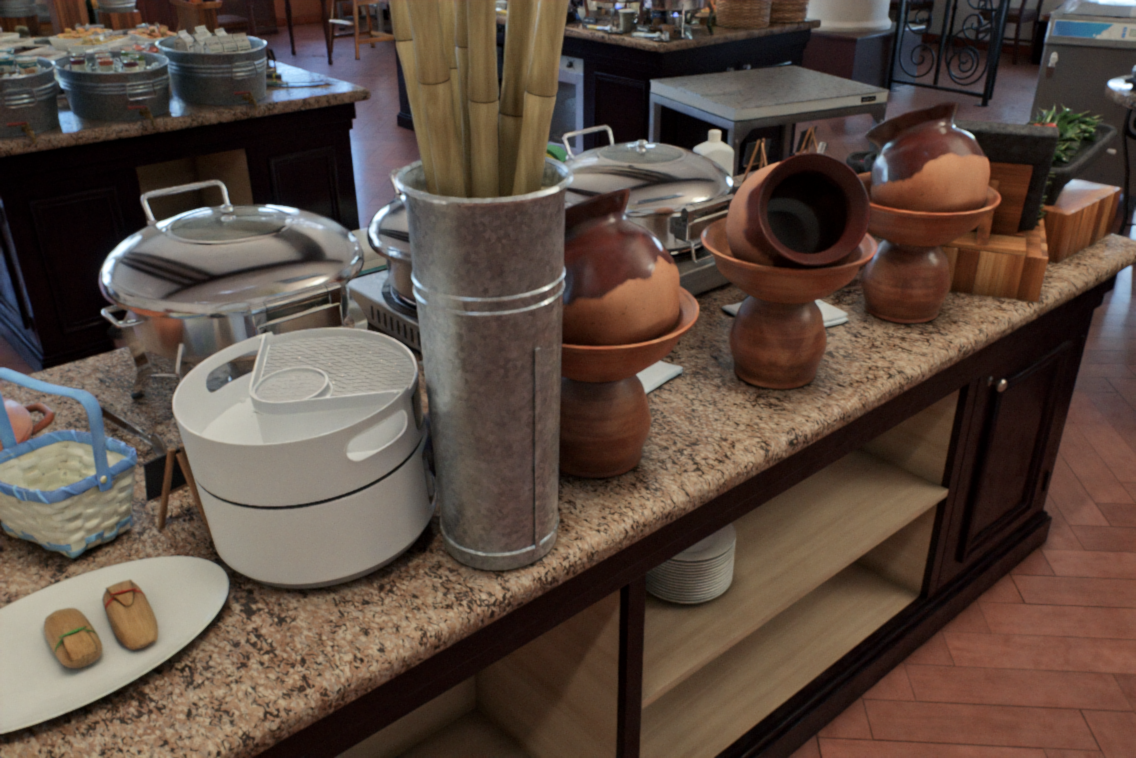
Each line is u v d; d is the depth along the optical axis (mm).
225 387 1415
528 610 1429
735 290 2239
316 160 4274
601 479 1551
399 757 2081
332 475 1224
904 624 2469
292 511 1234
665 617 1972
